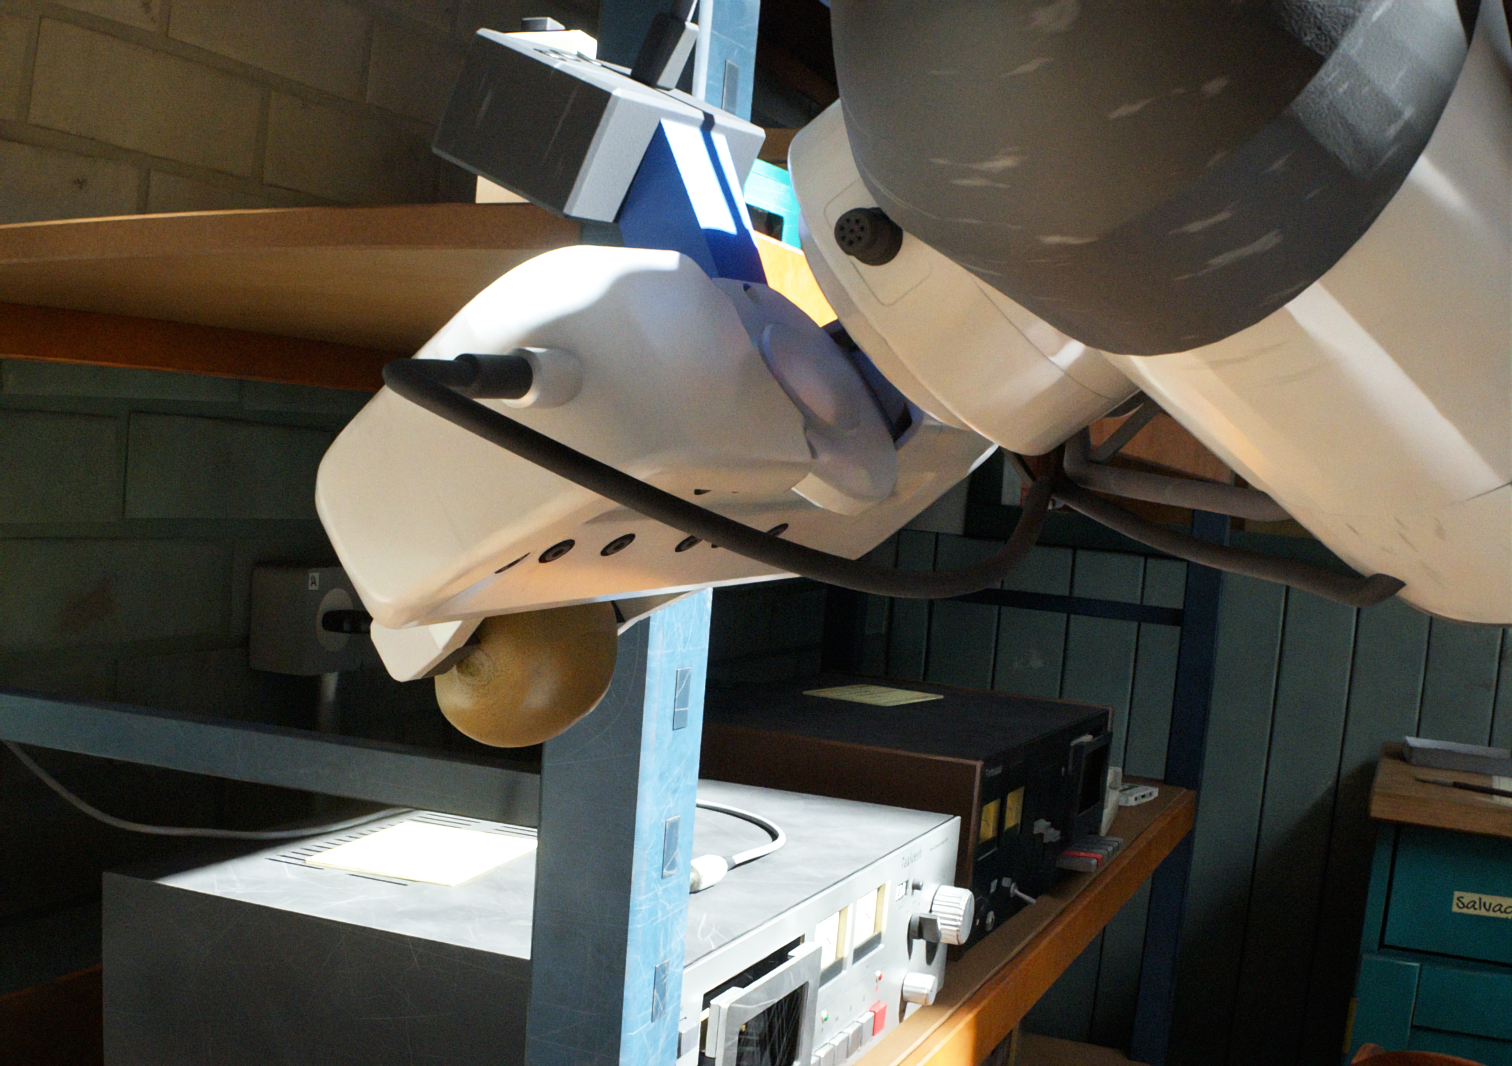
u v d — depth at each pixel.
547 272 0.326
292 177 1.133
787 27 1.657
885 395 0.425
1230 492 0.333
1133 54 0.186
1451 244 0.207
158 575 1.079
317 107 1.145
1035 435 0.362
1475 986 1.801
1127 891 1.603
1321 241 0.202
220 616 1.146
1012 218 0.209
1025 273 0.218
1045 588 2.442
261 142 1.101
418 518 0.334
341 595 1.191
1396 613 2.267
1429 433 0.237
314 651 1.174
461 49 1.299
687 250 0.394
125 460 1.037
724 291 0.370
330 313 0.885
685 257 0.364
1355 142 0.190
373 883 0.781
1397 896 1.838
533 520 0.325
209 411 1.104
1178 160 0.191
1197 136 0.188
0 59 0.866
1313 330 0.219
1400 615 2.265
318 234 0.600
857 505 0.392
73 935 1.052
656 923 0.600
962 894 1.019
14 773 0.985
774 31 1.678
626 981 0.590
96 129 0.951
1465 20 0.185
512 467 0.324
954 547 2.481
